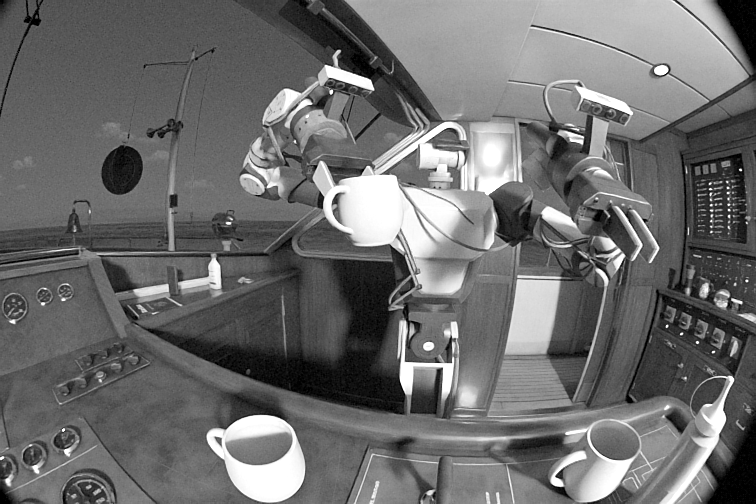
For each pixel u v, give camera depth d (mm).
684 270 769
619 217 171
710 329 380
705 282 501
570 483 133
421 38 644
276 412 345
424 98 1033
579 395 1164
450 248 557
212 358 847
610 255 335
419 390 642
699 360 395
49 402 159
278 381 1325
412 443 287
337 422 318
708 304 418
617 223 174
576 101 202
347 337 1511
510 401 1406
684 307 640
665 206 847
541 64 659
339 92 359
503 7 431
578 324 1821
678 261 821
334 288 1505
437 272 585
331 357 1556
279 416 340
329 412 332
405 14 543
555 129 272
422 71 832
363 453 275
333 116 388
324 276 1516
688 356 495
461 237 547
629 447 116
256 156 570
